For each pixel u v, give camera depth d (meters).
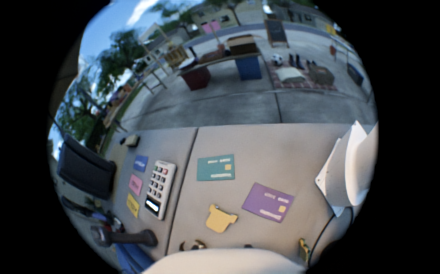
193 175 0.239
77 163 0.173
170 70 3.836
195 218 0.182
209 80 1.901
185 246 0.144
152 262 0.102
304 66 1.158
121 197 0.304
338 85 0.688
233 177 0.201
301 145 0.170
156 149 0.342
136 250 0.123
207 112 1.451
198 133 0.299
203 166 0.240
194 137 0.307
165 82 3.091
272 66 1.440
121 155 0.464
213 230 0.155
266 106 1.121
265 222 0.130
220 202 0.185
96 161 0.286
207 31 2.041
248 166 0.202
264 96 1.203
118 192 0.329
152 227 0.194
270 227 0.120
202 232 0.159
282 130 0.205
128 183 0.324
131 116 3.061
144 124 2.154
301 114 0.881
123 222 0.230
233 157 0.223
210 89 1.721
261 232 0.121
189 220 0.183
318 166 0.131
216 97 1.544
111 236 0.067
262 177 0.179
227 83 1.630
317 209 0.090
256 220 0.139
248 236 0.126
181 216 0.193
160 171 0.252
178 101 1.953
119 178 0.373
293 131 0.192
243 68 1.316
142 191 0.274
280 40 1.590
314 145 0.154
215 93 1.606
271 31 1.498
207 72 1.832
